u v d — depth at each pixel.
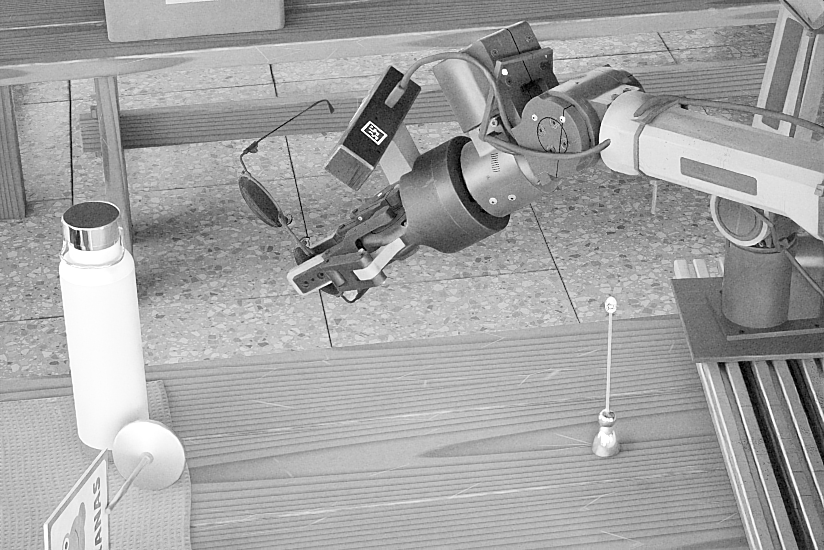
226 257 3.567
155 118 3.406
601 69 1.417
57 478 1.787
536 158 1.416
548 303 3.418
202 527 1.728
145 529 1.724
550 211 3.680
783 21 1.739
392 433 1.837
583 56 4.226
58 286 3.496
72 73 3.208
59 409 1.874
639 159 1.359
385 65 4.209
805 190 1.263
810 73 1.754
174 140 3.431
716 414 1.830
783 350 1.871
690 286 1.968
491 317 3.385
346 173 1.453
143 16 3.230
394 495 1.760
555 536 1.708
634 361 1.927
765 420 1.823
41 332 3.374
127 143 3.421
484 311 3.401
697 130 1.335
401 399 1.882
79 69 3.206
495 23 3.282
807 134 1.809
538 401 1.875
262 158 3.875
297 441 1.829
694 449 1.807
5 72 3.191
